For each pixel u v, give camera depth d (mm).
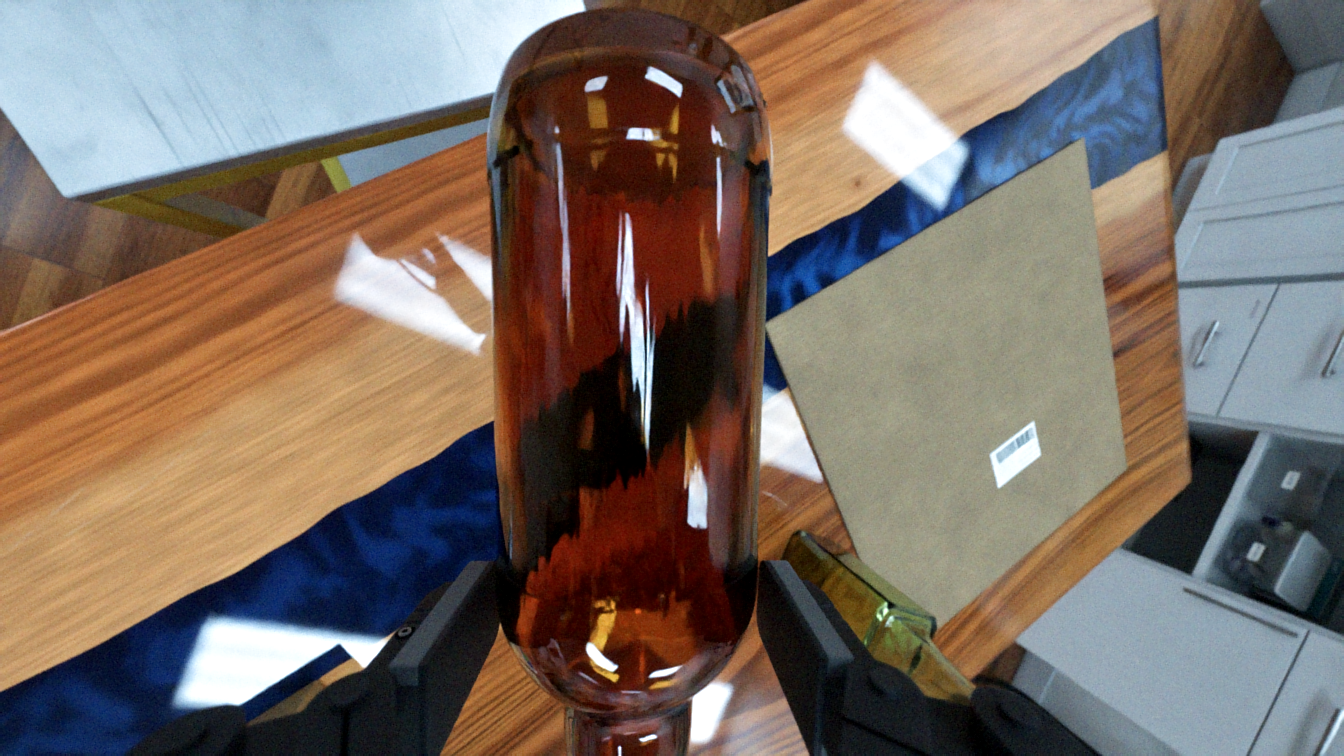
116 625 243
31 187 712
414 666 69
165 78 264
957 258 391
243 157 285
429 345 270
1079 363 473
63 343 217
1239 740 1065
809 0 310
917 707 63
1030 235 415
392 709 60
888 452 405
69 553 232
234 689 268
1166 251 495
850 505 401
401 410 271
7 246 714
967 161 381
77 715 245
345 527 272
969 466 444
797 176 331
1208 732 1109
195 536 248
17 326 211
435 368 273
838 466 388
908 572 442
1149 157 458
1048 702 1783
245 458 249
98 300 218
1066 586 549
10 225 711
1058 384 468
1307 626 1050
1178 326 529
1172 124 1604
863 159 347
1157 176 467
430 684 71
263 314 241
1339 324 1158
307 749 54
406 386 270
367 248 251
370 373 262
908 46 342
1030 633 1501
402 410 271
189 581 251
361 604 283
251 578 261
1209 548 1236
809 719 78
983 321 415
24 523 224
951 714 68
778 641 96
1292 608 1282
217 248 230
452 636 79
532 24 321
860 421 387
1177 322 527
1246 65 1685
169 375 232
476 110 336
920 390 404
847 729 59
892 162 356
